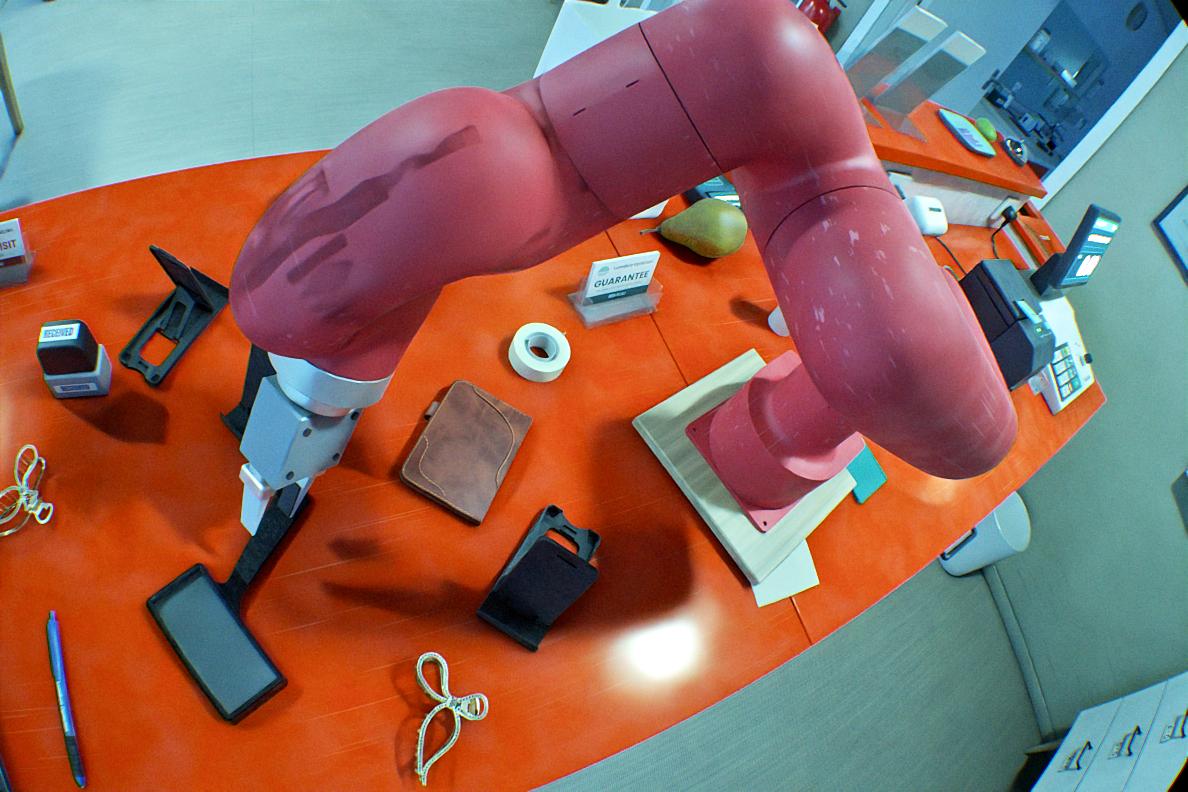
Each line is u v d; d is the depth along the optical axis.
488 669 0.452
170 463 0.433
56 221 0.481
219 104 1.826
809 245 0.255
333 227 0.232
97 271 0.480
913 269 0.232
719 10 0.210
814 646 1.587
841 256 0.243
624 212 0.269
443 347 0.586
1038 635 1.759
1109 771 1.003
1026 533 1.759
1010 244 1.350
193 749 0.332
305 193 0.237
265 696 0.369
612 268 0.642
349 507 0.478
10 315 0.415
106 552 0.375
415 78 2.236
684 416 0.624
